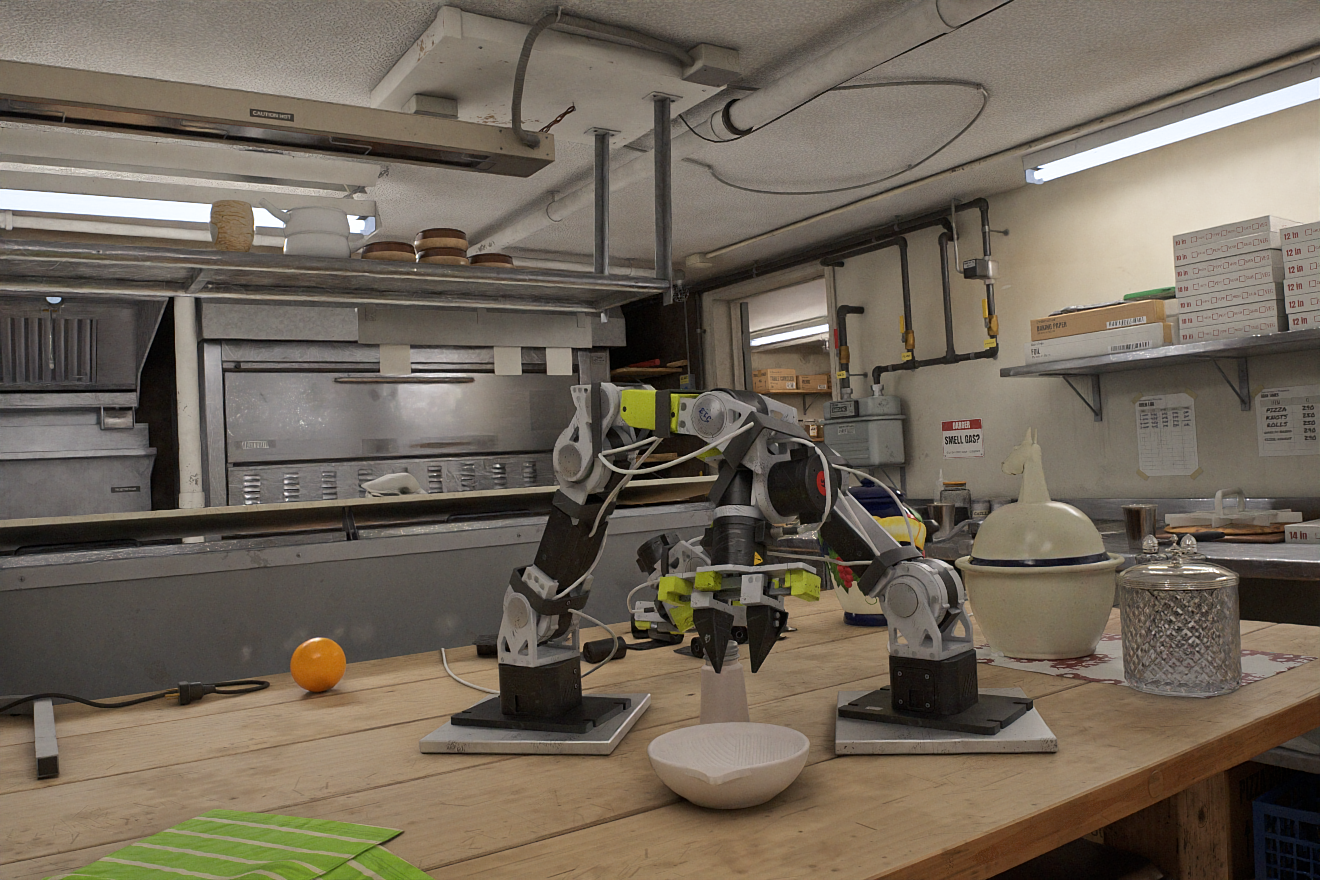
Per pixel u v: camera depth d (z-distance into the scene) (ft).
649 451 3.387
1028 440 4.804
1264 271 8.385
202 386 13.688
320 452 14.286
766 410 3.288
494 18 6.596
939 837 2.552
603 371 17.001
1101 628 4.572
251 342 13.862
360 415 14.637
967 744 3.230
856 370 14.144
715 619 3.140
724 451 3.141
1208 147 9.827
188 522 6.003
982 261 11.487
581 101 7.791
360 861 2.569
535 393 16.235
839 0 6.620
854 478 14.236
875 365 13.830
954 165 10.692
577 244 13.600
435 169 9.873
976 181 11.384
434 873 2.496
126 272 6.199
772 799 2.924
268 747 3.779
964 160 10.519
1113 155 9.619
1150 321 9.305
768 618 3.006
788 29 7.046
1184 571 3.784
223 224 6.044
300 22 6.481
